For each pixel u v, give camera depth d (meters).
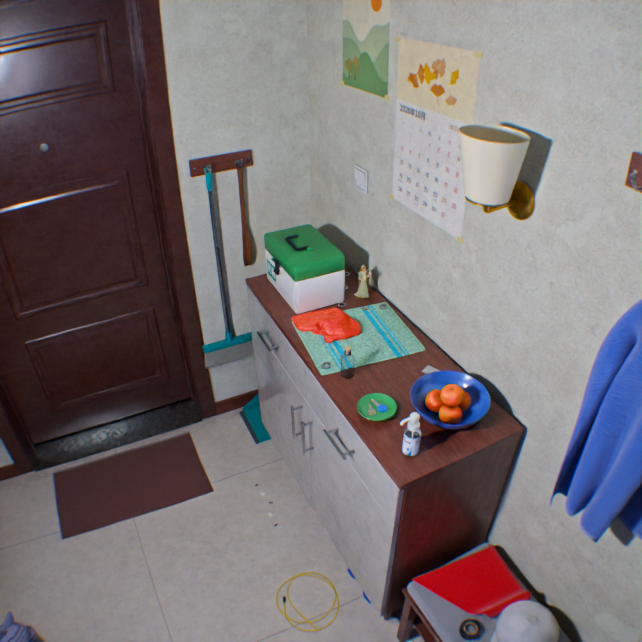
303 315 1.857
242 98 1.986
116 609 1.842
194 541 2.127
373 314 1.861
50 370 2.369
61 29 1.674
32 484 2.327
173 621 1.820
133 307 2.423
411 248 1.736
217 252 2.238
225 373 2.655
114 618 1.809
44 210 1.998
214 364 2.535
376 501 1.442
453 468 1.349
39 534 2.099
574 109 1.002
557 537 1.402
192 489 2.351
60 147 1.907
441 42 1.301
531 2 0.997
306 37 1.962
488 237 1.377
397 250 1.819
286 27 1.906
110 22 1.747
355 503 1.607
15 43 1.621
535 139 1.127
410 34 1.404
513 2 1.041
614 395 0.990
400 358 1.668
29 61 1.678
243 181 2.177
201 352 2.509
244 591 1.942
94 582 1.932
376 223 1.898
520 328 1.357
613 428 1.020
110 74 1.850
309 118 2.152
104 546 2.079
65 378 2.429
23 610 1.789
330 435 1.536
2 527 2.108
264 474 2.437
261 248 2.384
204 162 2.040
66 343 2.343
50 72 1.738
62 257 2.135
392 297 1.940
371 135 1.759
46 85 1.755
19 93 1.721
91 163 2.000
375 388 1.556
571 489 1.141
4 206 1.910
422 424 1.433
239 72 1.925
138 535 2.137
